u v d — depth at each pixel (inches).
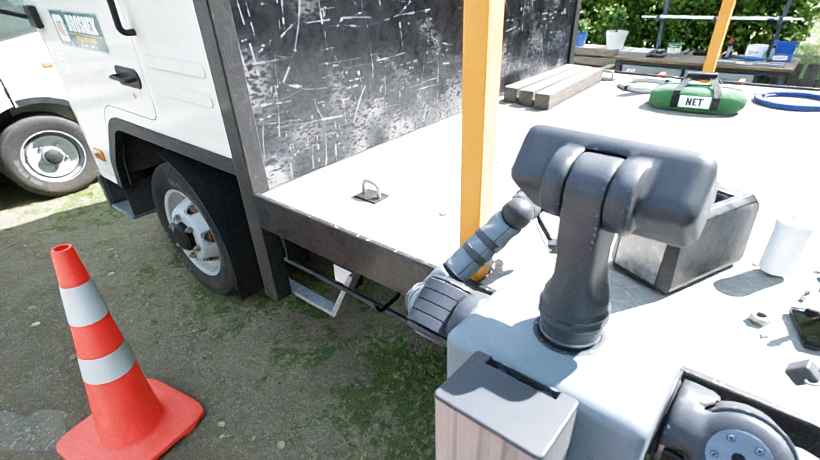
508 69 96.33
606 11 282.70
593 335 19.70
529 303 23.06
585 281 18.14
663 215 15.75
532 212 35.11
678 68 160.81
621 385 18.44
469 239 36.54
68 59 89.28
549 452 15.55
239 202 86.20
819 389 29.98
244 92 52.60
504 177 60.80
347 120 66.50
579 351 20.11
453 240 47.45
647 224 16.93
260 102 55.03
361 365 85.34
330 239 50.92
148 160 105.85
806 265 41.73
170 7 59.17
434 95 80.07
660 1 293.48
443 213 52.31
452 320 24.62
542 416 16.30
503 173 61.95
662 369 19.11
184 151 74.05
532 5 95.79
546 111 86.62
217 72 50.86
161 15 61.36
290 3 54.04
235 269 86.32
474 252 35.73
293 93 58.16
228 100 51.89
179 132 72.97
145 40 67.04
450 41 78.84
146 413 70.05
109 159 99.85
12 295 107.41
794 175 58.44
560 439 16.31
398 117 74.70
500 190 57.40
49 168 150.86
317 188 59.62
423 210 53.40
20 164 143.35
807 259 42.53
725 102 79.34
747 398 28.99
